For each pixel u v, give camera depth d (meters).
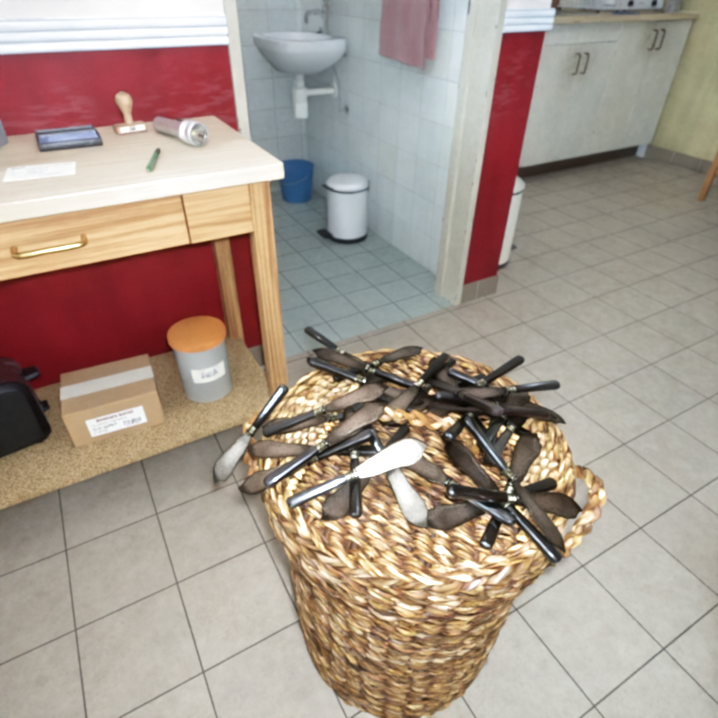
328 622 0.743
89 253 0.854
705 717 0.907
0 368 1.101
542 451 0.708
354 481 0.632
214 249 1.340
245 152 0.957
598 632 1.022
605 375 1.681
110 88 1.087
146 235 0.885
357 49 2.245
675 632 1.024
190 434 1.196
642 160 3.655
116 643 0.993
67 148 0.953
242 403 1.284
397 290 2.111
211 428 1.212
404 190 2.244
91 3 0.999
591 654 0.989
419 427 0.742
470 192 1.750
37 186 0.793
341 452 0.675
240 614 1.041
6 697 0.917
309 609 0.789
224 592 1.077
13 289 1.203
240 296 1.519
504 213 1.890
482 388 0.763
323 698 0.923
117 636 1.003
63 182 0.810
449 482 0.630
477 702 0.921
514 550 0.584
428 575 0.559
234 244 1.420
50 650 0.981
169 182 0.831
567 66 2.905
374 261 2.320
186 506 1.248
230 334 1.491
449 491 0.574
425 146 2.028
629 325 1.923
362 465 0.634
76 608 1.046
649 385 1.643
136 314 1.387
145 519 1.217
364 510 0.625
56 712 0.900
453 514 0.612
